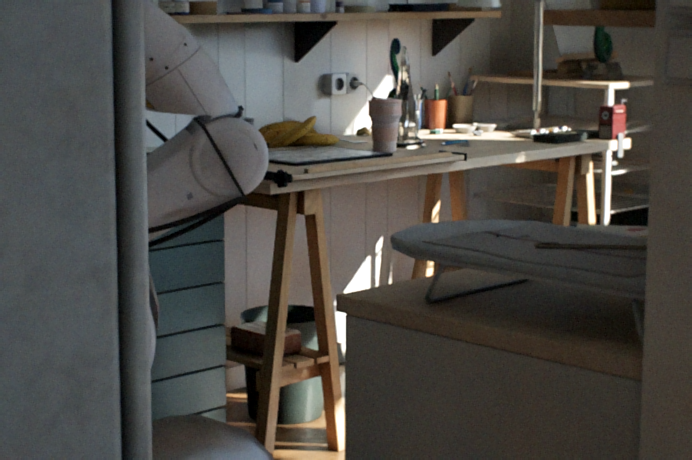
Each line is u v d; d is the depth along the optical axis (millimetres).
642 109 5240
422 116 4862
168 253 3448
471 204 5033
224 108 1567
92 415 159
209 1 3979
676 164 1718
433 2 4833
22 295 151
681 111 1705
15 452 153
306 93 4478
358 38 4608
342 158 3739
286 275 3610
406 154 3901
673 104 1711
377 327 2156
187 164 1561
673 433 1764
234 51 4257
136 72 158
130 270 161
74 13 151
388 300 2169
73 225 154
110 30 155
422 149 4176
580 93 5425
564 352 1914
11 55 147
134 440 164
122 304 161
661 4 1707
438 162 3818
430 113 4726
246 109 4316
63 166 153
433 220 4764
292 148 4036
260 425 3643
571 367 1909
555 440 1942
